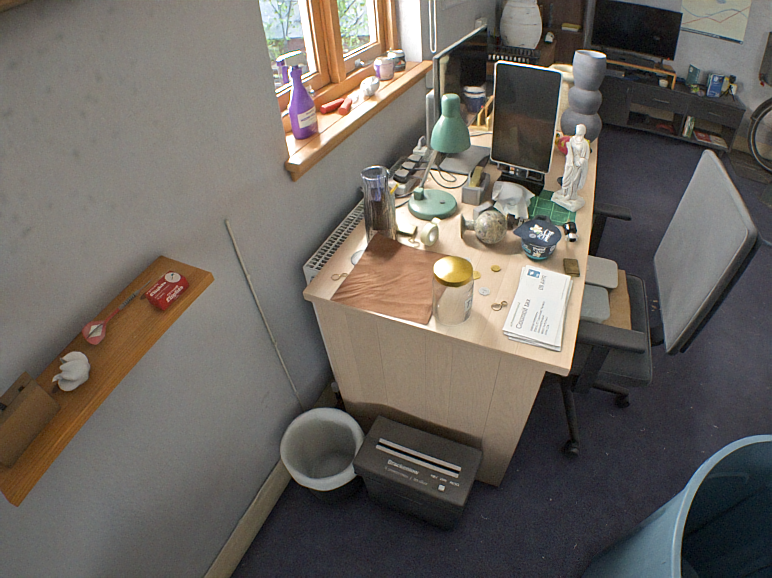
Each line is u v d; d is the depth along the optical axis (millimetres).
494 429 1054
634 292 1270
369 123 1316
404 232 1109
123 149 579
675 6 2586
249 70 782
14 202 434
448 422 1128
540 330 838
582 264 987
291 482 1358
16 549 470
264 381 1121
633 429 1382
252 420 1103
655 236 2193
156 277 660
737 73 2653
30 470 398
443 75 1011
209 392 914
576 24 3069
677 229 1065
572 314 874
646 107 3254
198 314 834
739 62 2587
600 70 1244
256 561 1150
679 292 961
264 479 1226
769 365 1472
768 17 2226
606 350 940
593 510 1189
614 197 2507
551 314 867
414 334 924
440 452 1078
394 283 984
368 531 1221
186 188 726
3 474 389
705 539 904
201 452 922
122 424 687
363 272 1019
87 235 557
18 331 473
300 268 1163
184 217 740
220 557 1054
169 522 842
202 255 808
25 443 417
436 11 1575
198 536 954
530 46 2210
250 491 1161
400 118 1525
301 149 1015
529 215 1145
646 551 660
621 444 1346
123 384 678
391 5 1422
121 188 596
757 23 2308
